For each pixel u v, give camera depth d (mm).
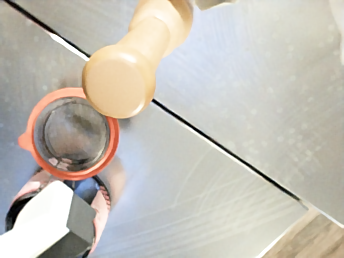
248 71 456
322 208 513
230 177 511
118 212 552
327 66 444
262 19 433
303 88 457
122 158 518
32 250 98
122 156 517
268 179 513
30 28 466
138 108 260
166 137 500
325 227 1461
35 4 454
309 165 492
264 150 491
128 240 569
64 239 117
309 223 1462
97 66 251
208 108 479
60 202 119
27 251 97
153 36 319
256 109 472
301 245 1503
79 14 453
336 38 432
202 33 446
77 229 118
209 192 523
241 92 467
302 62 445
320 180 499
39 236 103
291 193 522
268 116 474
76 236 116
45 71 484
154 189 531
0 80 495
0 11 462
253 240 544
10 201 566
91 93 259
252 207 525
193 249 562
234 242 549
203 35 446
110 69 251
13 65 486
